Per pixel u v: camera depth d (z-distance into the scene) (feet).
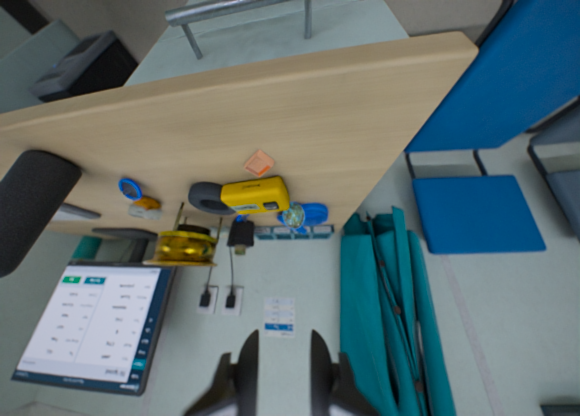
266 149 0.573
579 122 1.476
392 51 0.343
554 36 0.928
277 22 0.646
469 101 1.325
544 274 1.523
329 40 0.527
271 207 0.778
